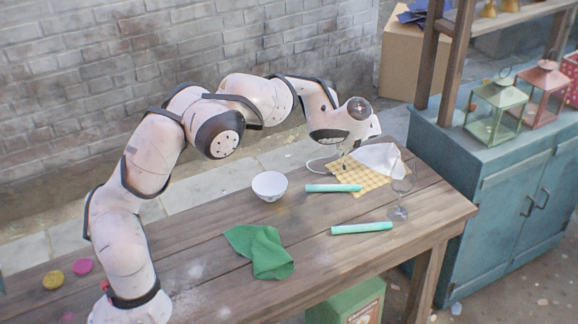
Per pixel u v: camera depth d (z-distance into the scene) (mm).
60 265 1483
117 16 2359
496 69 3824
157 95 2691
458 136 1724
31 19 2185
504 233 2027
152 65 2582
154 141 1018
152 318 1262
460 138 1715
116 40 2422
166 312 1321
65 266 1480
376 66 3913
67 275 1453
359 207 1637
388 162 1781
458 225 1643
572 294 2224
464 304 2205
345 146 1539
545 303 2190
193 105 1064
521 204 1952
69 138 2584
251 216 1620
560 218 2238
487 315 2158
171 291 1399
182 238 1554
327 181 1742
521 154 1726
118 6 2335
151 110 1044
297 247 1512
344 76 3272
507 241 2087
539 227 2174
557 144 1817
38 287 1422
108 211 1105
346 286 1511
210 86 2825
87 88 2484
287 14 2805
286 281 1415
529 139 1699
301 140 3185
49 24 2232
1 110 2336
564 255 2399
